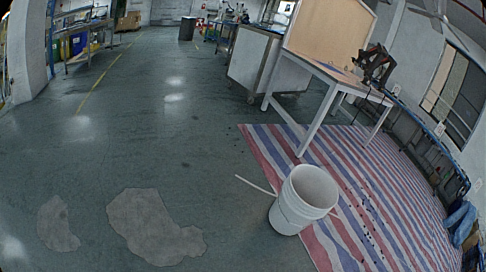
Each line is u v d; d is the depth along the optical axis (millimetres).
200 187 1128
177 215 934
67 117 1156
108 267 549
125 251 662
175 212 944
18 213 328
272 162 1485
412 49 2401
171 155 1258
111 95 1618
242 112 1976
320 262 889
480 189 943
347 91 1220
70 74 1784
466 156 1447
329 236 1047
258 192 1220
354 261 904
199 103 1900
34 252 280
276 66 1756
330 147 1927
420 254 935
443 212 1565
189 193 1070
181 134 1456
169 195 1014
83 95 1481
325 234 1055
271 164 1461
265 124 1909
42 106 1095
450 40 1276
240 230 972
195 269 728
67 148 936
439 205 1695
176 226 881
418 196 1704
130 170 1046
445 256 844
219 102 2021
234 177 1268
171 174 1135
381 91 1437
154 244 758
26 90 903
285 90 2300
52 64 1511
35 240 341
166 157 1230
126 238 717
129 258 643
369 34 1771
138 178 1025
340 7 1442
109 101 1529
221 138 1552
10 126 618
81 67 2035
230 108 1977
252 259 847
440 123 2112
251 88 1965
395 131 3296
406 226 1226
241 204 1113
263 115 2047
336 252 956
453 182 1516
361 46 1941
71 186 759
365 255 950
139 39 3983
